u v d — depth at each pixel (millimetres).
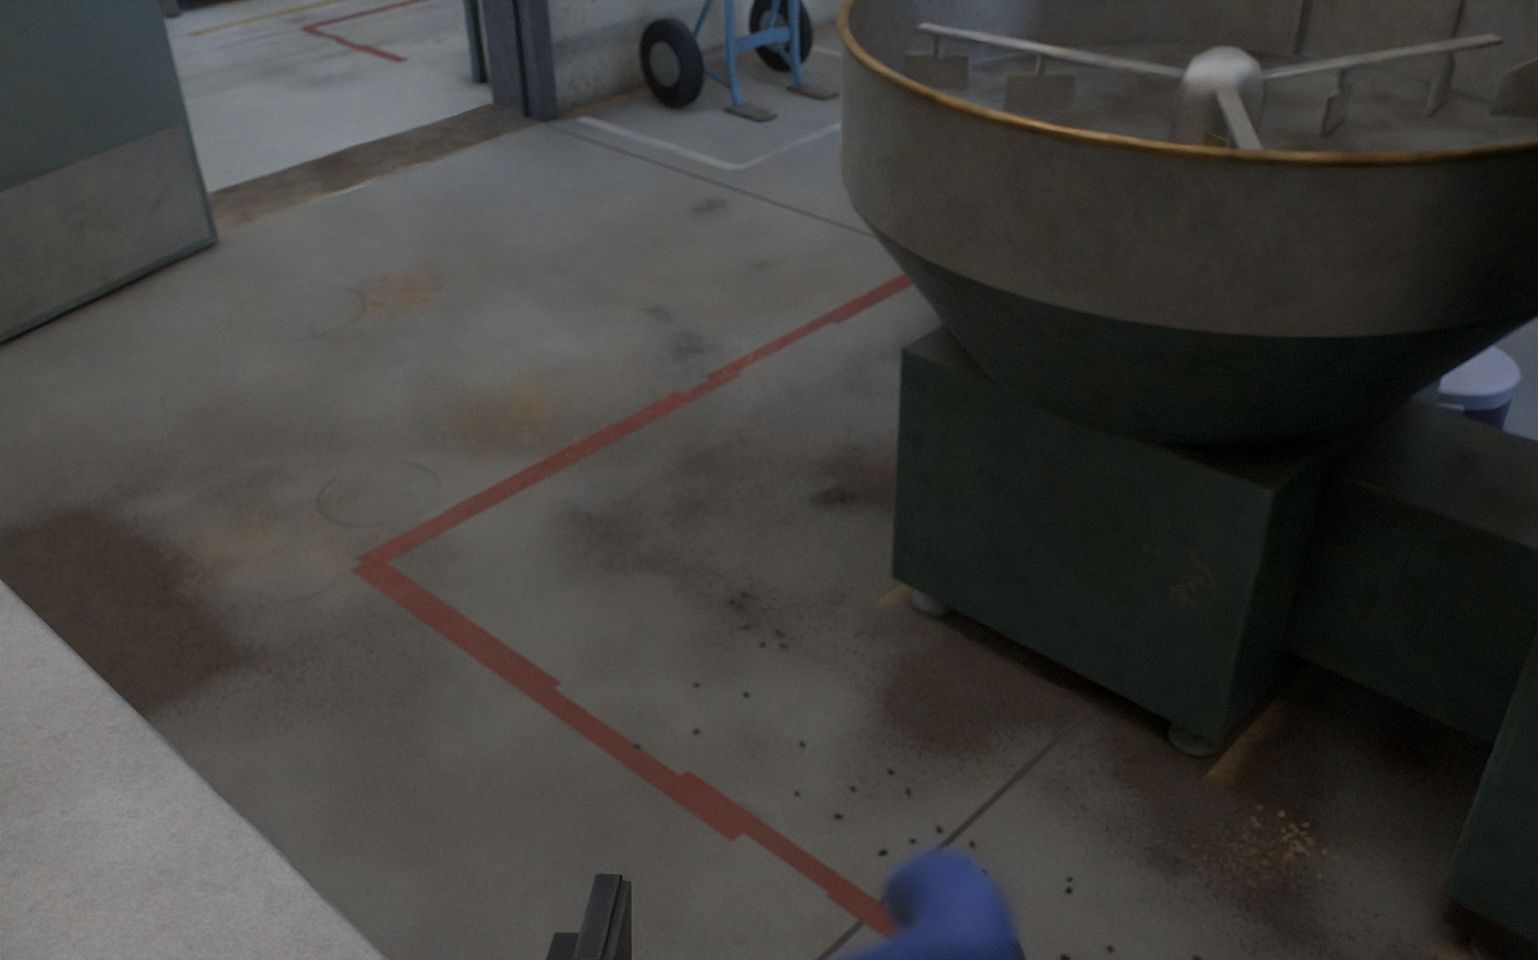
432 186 3628
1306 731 1901
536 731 1930
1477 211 1332
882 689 1988
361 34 4819
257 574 2244
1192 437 1642
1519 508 1627
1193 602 1737
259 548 2303
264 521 2368
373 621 2138
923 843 1749
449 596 2186
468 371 2794
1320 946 1609
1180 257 1371
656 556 2263
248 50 4685
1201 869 1706
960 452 1907
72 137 2934
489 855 1746
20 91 2808
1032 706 1952
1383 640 1746
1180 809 1788
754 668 2030
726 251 3253
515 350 2864
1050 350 1559
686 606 2154
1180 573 1732
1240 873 1700
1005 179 1428
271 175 3703
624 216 3438
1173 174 1332
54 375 2813
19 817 585
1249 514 1626
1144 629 1811
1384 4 1983
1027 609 1944
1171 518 1706
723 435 2571
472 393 2719
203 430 2622
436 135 3937
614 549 2281
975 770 1852
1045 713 1940
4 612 701
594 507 2384
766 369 2777
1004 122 1392
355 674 2037
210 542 2320
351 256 3270
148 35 3028
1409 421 1792
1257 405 1542
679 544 2289
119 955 526
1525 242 1374
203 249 3321
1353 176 1298
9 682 656
